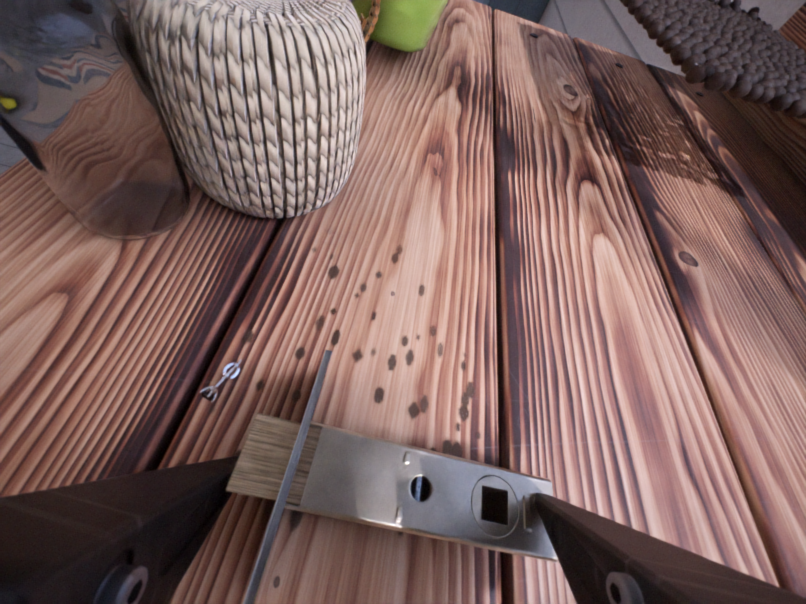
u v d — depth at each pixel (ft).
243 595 0.269
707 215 0.772
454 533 0.279
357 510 0.267
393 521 0.270
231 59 0.292
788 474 0.445
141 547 0.170
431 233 0.539
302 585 0.280
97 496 0.185
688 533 0.376
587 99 0.986
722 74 0.573
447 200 0.592
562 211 0.654
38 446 0.290
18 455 0.283
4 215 0.394
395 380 0.394
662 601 0.170
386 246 0.503
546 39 1.198
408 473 0.292
